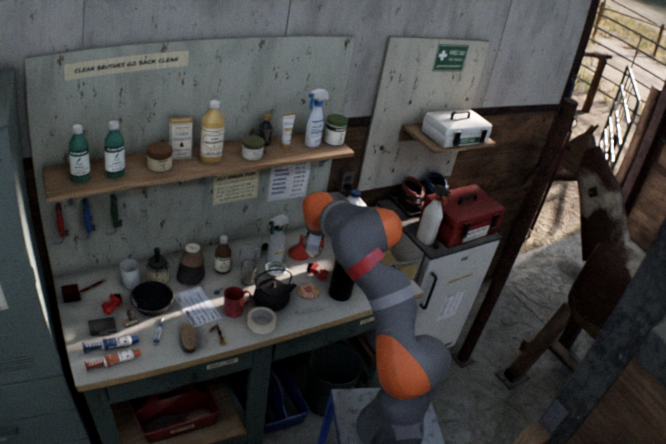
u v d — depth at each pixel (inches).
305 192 98.20
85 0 59.51
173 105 74.79
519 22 103.61
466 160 119.59
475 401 117.49
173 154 75.35
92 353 68.13
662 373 21.38
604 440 24.77
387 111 97.64
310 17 79.39
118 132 66.50
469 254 102.15
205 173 74.54
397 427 62.41
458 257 100.55
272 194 94.32
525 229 105.04
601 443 24.95
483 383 122.57
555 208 201.71
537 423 28.75
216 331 77.31
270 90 82.28
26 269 55.35
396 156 105.56
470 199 102.97
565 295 156.67
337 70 86.77
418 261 98.92
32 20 56.45
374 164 103.58
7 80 54.79
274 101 83.82
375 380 106.11
